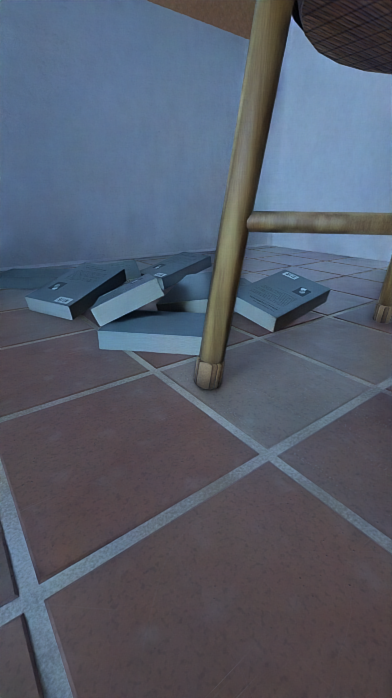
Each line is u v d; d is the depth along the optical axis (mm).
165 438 315
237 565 206
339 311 687
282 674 158
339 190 1362
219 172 1396
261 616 180
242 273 1038
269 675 158
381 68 409
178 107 1203
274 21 256
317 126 1372
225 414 351
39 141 990
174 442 310
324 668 161
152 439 314
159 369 446
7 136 941
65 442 308
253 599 188
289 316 586
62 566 204
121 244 1245
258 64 267
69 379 417
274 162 1551
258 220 317
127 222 1231
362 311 687
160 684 155
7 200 990
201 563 207
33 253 1078
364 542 220
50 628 176
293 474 277
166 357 478
